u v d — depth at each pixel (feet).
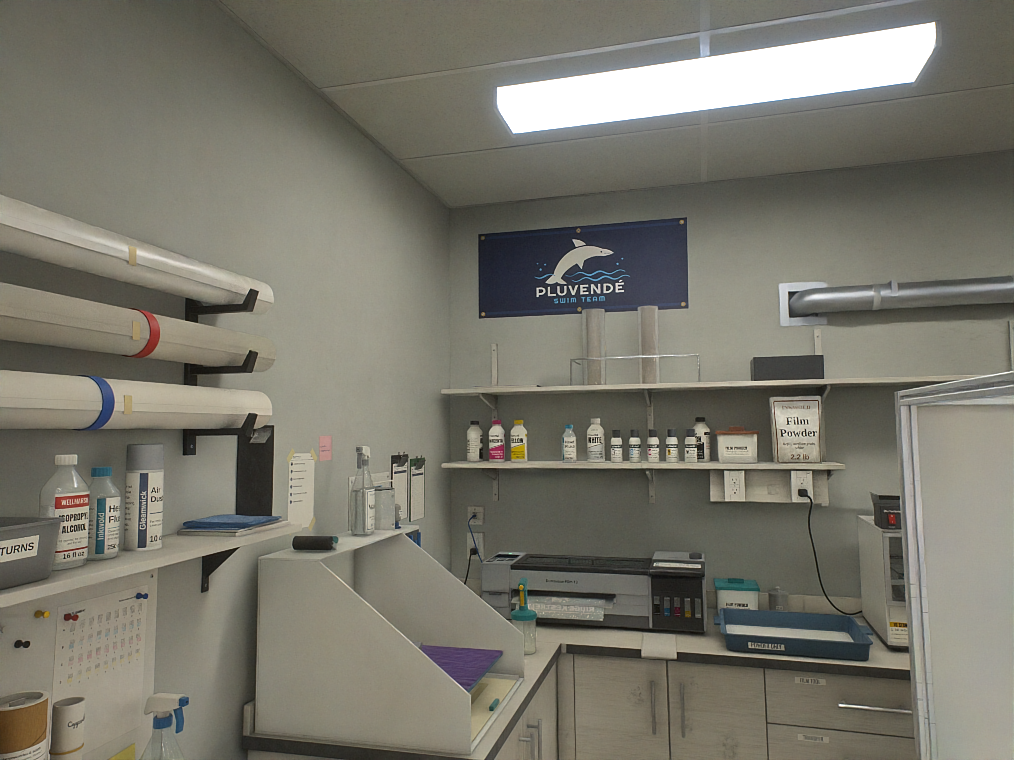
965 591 4.881
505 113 7.553
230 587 5.966
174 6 5.550
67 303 4.046
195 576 5.568
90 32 4.783
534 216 11.064
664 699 8.093
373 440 8.589
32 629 4.207
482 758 5.466
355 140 8.370
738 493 9.257
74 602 4.478
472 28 6.377
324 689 5.861
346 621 5.848
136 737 4.934
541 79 7.299
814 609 9.607
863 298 9.429
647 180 10.266
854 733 7.593
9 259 4.171
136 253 4.518
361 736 5.755
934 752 4.783
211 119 5.909
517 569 9.199
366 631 5.799
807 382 9.120
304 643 5.932
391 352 9.157
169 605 5.299
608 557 9.681
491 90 7.519
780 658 7.775
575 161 9.507
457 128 8.440
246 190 6.326
